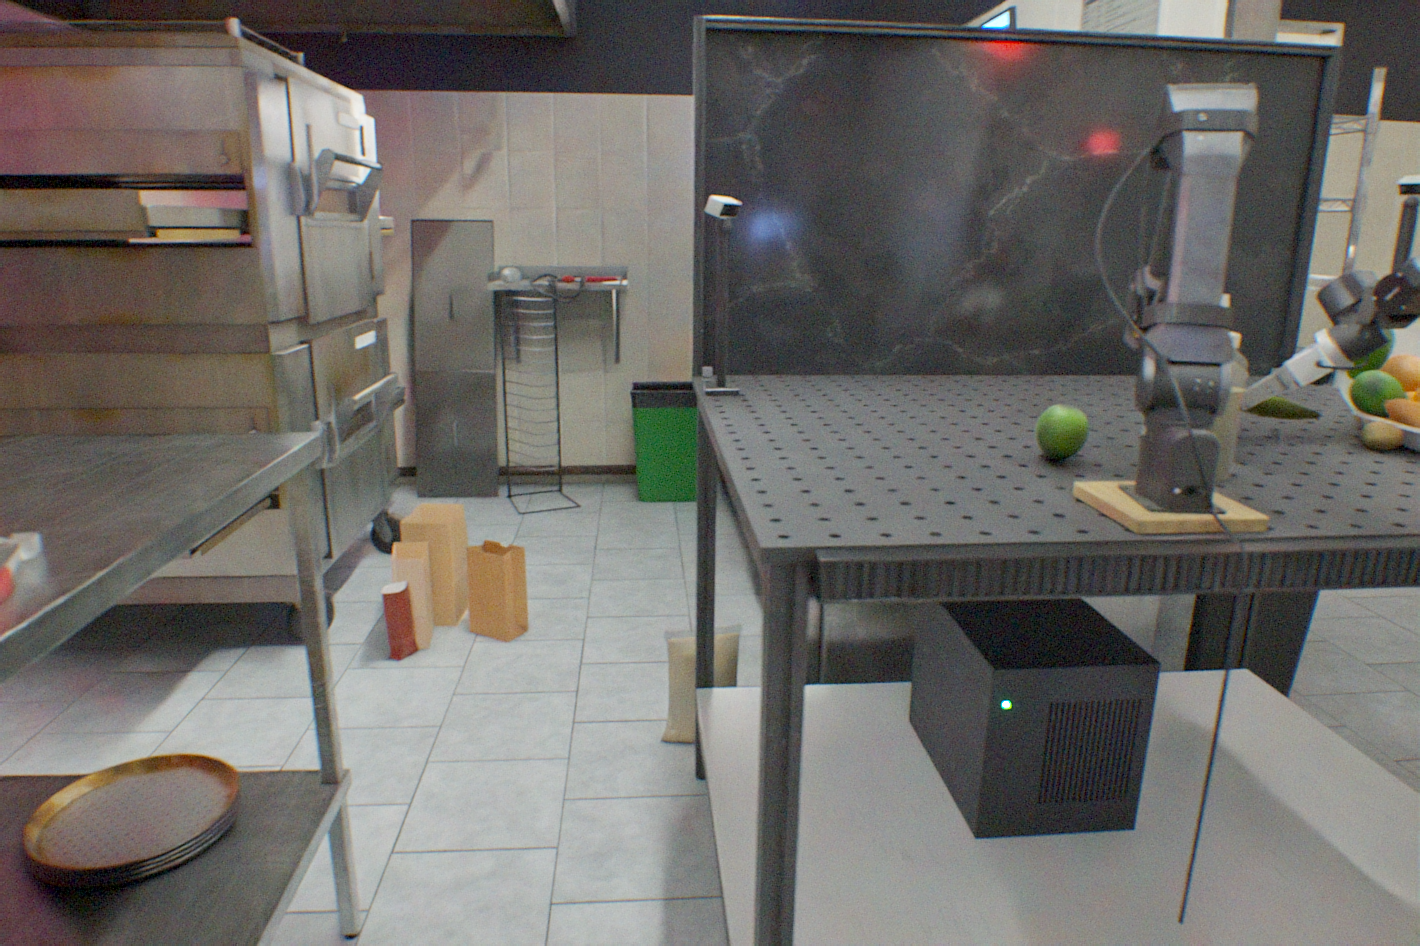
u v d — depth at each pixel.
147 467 1.168
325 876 1.719
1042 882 1.394
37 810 1.321
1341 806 1.580
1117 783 1.491
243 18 3.810
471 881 1.715
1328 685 2.501
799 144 1.767
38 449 1.256
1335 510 0.985
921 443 1.281
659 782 2.040
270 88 2.250
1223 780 1.660
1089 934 1.288
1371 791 1.623
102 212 1.790
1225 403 0.900
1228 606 2.280
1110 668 1.434
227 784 1.428
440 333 4.127
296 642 2.702
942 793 1.621
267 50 2.312
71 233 1.801
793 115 1.752
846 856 1.453
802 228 1.808
